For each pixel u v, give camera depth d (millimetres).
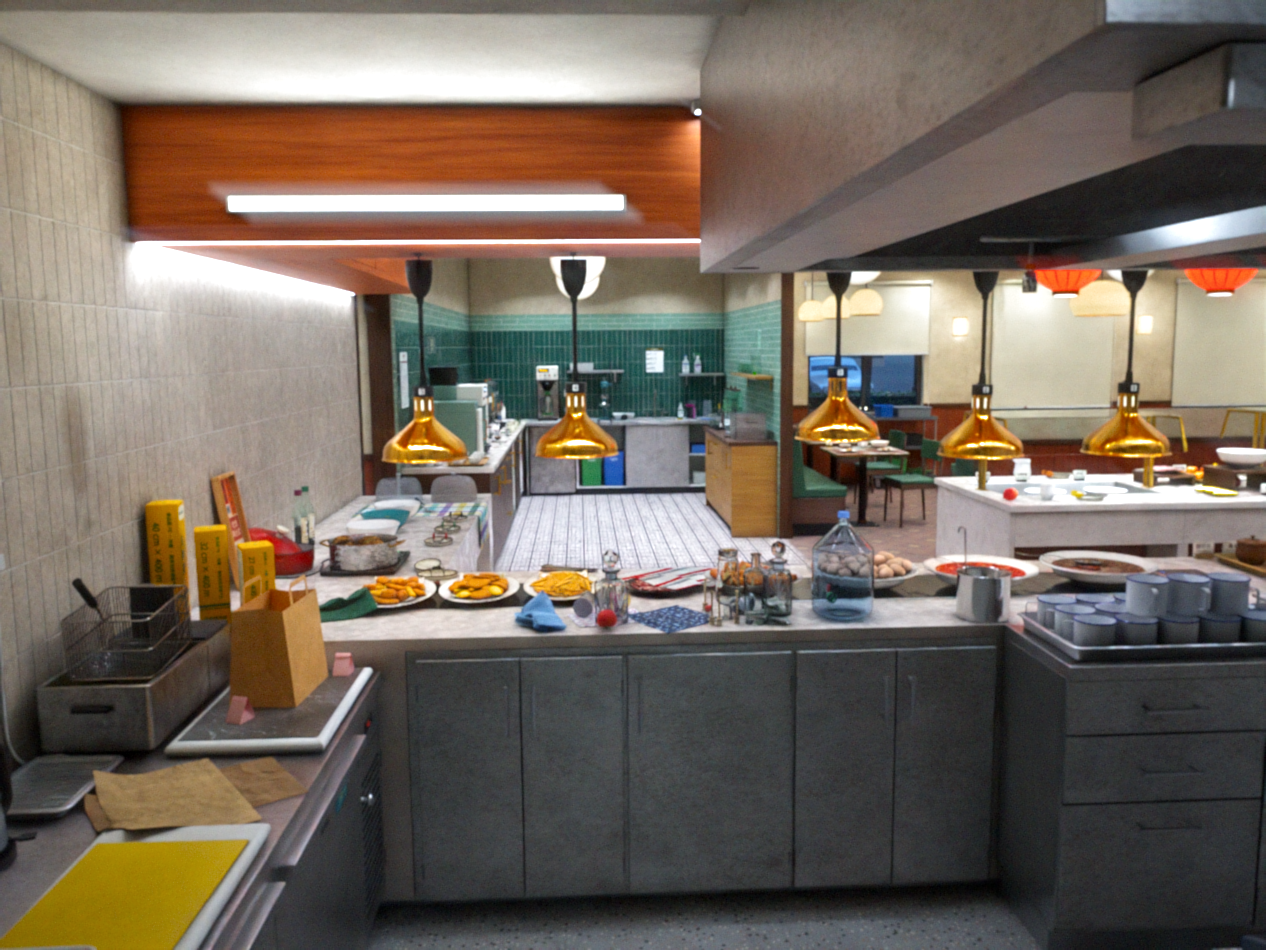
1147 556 5972
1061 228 2766
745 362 11137
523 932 3112
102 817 2129
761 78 1797
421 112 3054
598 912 3218
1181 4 635
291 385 4756
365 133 3054
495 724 3137
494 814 3174
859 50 1178
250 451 4144
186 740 2467
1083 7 660
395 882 3207
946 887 3346
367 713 2941
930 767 3230
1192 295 12957
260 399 4285
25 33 2323
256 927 1833
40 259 2546
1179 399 13112
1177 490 6050
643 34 2377
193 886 1781
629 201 3119
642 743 3170
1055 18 698
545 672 3125
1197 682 2810
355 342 6130
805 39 1452
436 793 3155
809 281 12655
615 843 3206
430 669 3105
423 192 3084
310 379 5089
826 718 3191
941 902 3256
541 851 3197
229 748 2444
